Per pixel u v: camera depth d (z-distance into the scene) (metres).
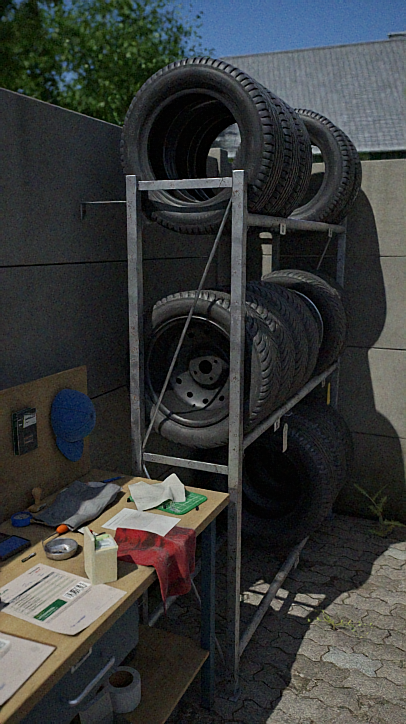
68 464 2.199
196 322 2.262
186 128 2.439
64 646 1.324
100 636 1.407
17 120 1.921
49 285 2.137
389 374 3.635
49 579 1.585
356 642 2.648
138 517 1.942
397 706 2.284
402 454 3.691
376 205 3.488
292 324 2.478
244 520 3.247
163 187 2.071
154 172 2.313
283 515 3.349
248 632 2.449
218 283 3.510
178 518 1.939
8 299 1.954
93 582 1.554
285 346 2.314
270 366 2.126
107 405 2.554
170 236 2.943
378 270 3.550
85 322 2.356
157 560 1.658
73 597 1.505
